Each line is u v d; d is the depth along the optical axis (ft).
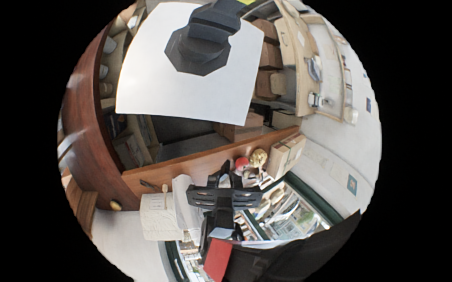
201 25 0.327
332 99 1.645
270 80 2.843
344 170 1.204
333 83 1.340
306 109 1.958
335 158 1.766
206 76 0.892
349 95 0.860
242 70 0.986
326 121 2.152
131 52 0.441
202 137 3.925
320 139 2.554
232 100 1.111
